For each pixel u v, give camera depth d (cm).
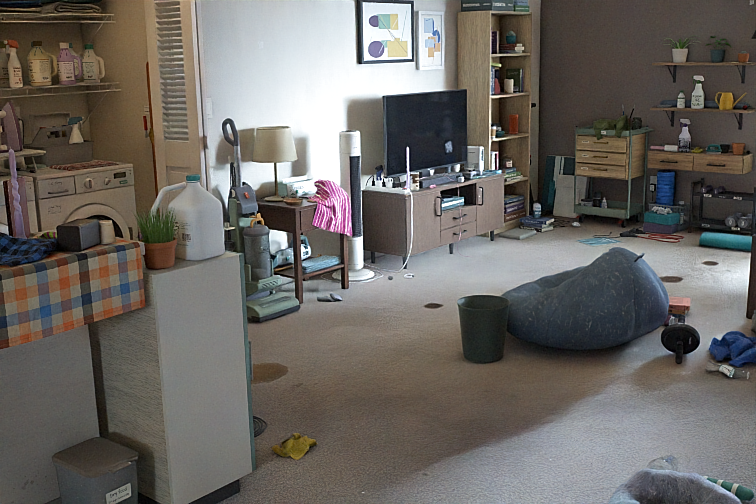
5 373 261.4
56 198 471.3
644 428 341.3
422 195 591.2
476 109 674.7
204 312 277.4
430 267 599.9
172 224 268.5
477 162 670.7
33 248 240.7
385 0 603.2
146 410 277.8
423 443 333.3
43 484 275.8
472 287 547.8
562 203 767.6
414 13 633.8
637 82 721.4
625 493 274.1
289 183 540.7
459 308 417.4
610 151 705.3
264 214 525.3
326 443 335.2
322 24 564.1
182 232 276.9
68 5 504.5
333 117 582.9
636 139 703.7
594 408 361.4
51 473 277.6
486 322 409.9
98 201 491.3
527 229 701.7
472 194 642.1
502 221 673.2
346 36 582.6
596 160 712.8
